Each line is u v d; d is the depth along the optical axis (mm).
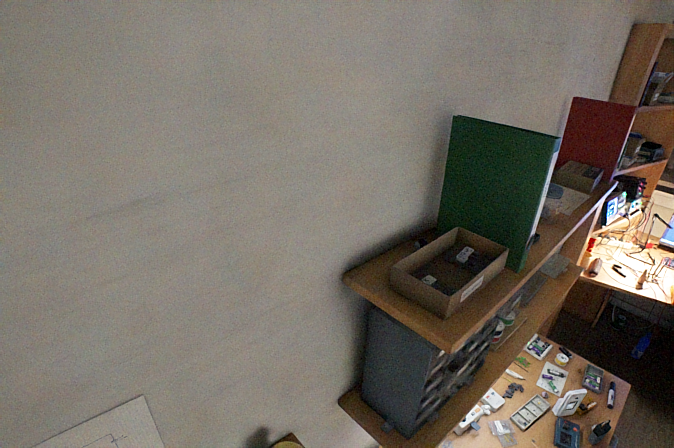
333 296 647
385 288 599
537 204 571
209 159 395
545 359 1399
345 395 820
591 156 1099
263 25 373
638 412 1945
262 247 496
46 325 336
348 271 640
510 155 581
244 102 396
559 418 1135
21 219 290
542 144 534
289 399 683
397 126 587
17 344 323
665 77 1712
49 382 358
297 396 698
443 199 716
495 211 636
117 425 436
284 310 575
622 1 1181
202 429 552
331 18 425
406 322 545
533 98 924
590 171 1041
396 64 531
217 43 349
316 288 607
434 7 537
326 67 450
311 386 717
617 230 2202
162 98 336
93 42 278
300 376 677
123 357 411
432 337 512
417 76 573
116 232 354
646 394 2053
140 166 347
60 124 285
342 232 596
